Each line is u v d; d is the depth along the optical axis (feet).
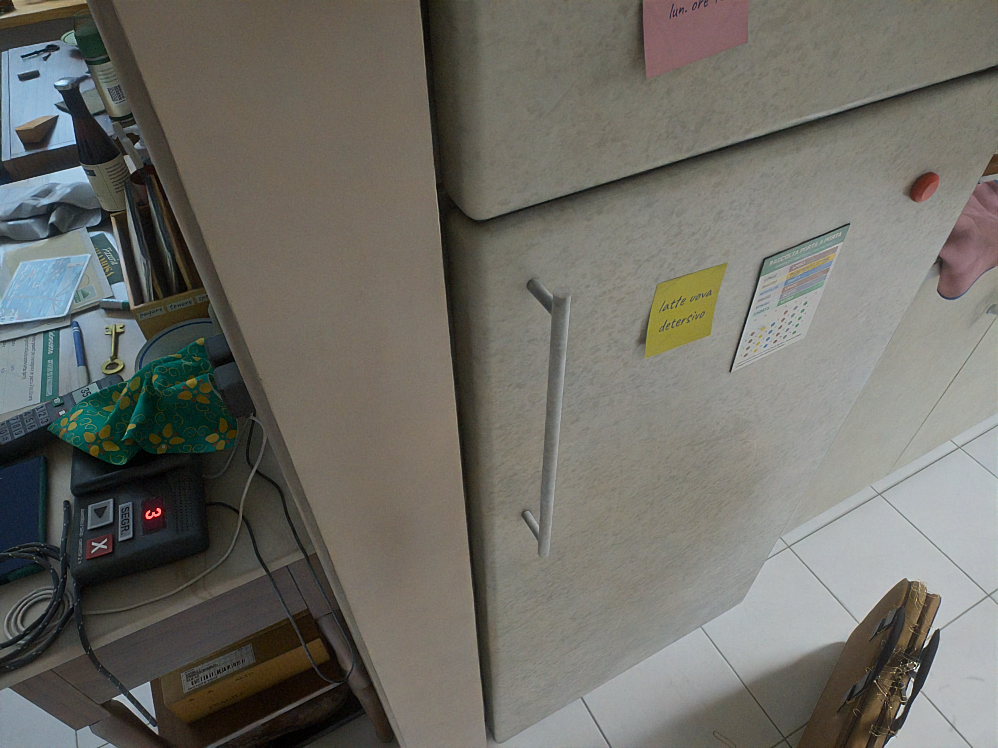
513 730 3.981
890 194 2.053
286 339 1.318
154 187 3.145
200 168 1.028
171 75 0.927
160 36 0.891
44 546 2.201
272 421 1.668
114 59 1.024
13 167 4.006
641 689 4.413
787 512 3.746
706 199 1.650
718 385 2.330
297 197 1.136
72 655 2.035
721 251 1.822
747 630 4.675
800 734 4.208
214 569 2.190
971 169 2.197
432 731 3.286
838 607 4.779
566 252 1.536
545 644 3.237
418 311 1.437
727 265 1.877
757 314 2.125
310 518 1.994
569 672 3.743
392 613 2.277
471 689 3.155
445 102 1.246
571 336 1.749
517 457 2.008
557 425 1.724
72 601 2.107
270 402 1.404
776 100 1.540
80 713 2.390
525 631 2.992
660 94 1.366
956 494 5.416
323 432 1.540
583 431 2.094
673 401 2.248
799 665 4.504
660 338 1.927
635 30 1.238
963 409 4.771
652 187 1.547
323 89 1.039
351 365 1.446
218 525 2.303
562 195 1.431
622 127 1.375
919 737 4.182
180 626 2.337
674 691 4.401
